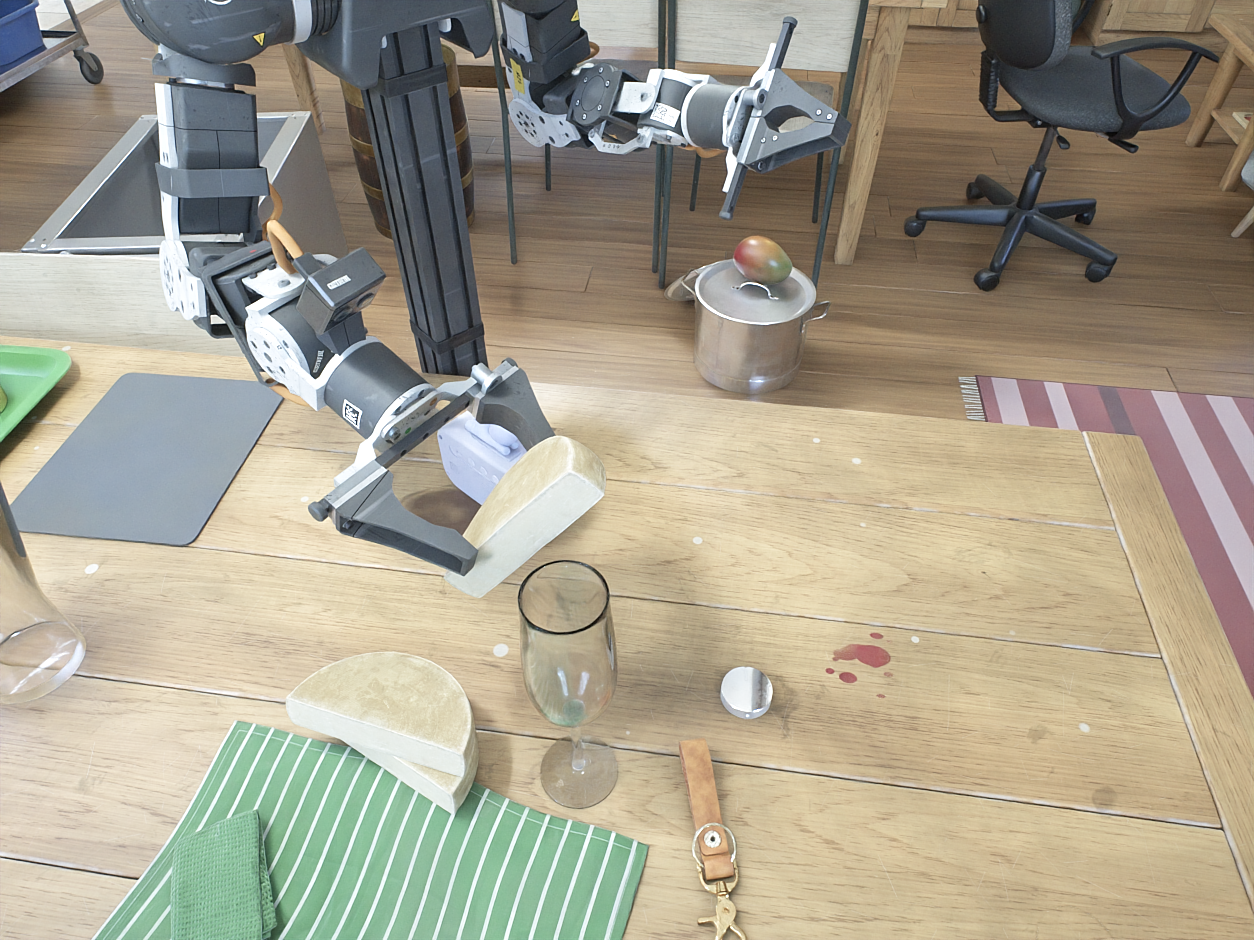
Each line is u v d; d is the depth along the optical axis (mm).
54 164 3088
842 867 577
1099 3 3854
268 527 802
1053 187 2899
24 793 619
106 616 730
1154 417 2042
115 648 707
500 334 2315
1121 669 685
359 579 757
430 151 816
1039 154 2427
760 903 561
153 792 619
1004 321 2341
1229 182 2843
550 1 826
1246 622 1619
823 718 656
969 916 554
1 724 658
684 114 789
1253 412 2052
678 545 782
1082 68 2300
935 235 2674
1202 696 667
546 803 610
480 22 751
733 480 841
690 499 823
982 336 2290
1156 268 2526
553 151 3131
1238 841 587
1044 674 682
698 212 2793
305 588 750
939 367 2196
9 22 3225
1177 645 701
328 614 730
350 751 638
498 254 2614
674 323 2345
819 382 2156
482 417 586
